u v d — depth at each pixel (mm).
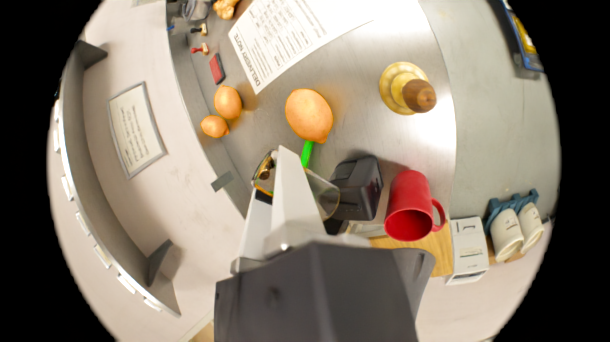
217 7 200
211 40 310
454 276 481
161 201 342
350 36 172
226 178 538
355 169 244
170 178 380
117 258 94
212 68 348
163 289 195
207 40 318
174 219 370
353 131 256
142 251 236
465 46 338
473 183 673
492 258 352
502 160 421
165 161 370
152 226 296
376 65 179
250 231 103
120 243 140
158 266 217
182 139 424
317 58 219
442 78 130
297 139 334
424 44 120
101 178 153
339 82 224
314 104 210
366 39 163
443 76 127
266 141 394
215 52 328
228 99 317
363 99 218
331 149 300
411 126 194
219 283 72
